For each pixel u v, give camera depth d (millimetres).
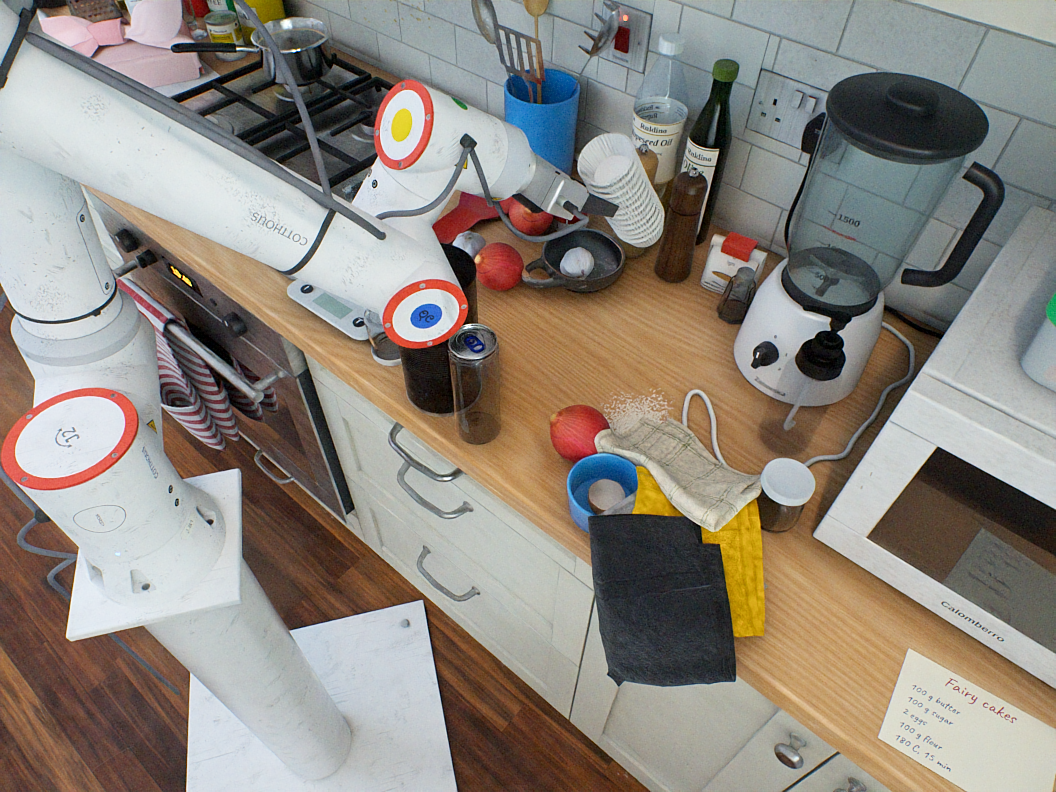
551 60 1205
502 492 867
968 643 739
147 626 840
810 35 910
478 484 1025
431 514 1246
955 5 523
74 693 1559
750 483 800
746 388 957
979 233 716
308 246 557
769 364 882
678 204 992
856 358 869
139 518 696
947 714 692
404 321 641
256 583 958
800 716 711
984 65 807
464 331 800
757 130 1032
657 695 1057
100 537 688
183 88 1448
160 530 727
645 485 780
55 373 704
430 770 1461
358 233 582
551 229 1170
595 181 884
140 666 1599
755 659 725
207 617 849
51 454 642
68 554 785
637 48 1080
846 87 719
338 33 1534
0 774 1455
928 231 960
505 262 1017
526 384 956
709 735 1017
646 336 1016
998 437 575
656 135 1043
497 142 689
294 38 1438
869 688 708
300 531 1821
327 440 1361
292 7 1586
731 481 824
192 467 1940
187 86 1454
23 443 649
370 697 1551
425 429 909
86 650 1619
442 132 636
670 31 1032
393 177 670
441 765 1467
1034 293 681
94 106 439
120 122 450
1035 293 681
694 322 1036
